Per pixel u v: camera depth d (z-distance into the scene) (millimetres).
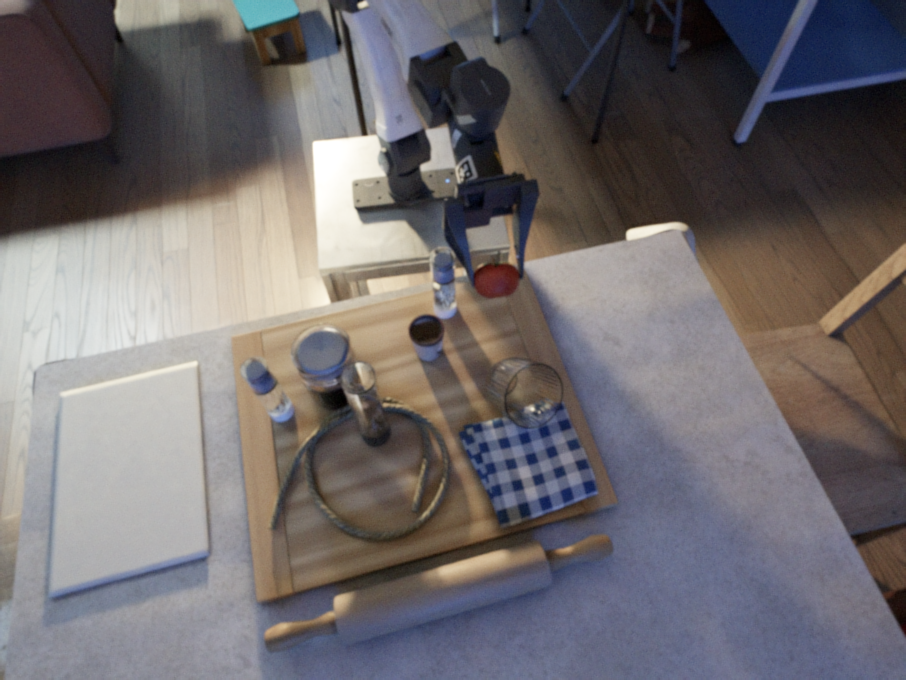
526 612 736
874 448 1138
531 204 713
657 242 1005
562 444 810
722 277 1882
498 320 918
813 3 1705
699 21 2385
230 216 2052
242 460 838
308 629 699
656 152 2149
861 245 1929
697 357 899
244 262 1955
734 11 2163
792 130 2186
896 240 1935
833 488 1103
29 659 724
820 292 1846
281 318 950
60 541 787
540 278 975
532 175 2109
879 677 694
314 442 823
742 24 2126
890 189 2039
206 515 803
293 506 788
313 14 2593
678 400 866
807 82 1972
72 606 752
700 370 888
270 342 908
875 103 2243
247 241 1997
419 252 1080
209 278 1928
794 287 1858
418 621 700
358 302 961
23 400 1734
